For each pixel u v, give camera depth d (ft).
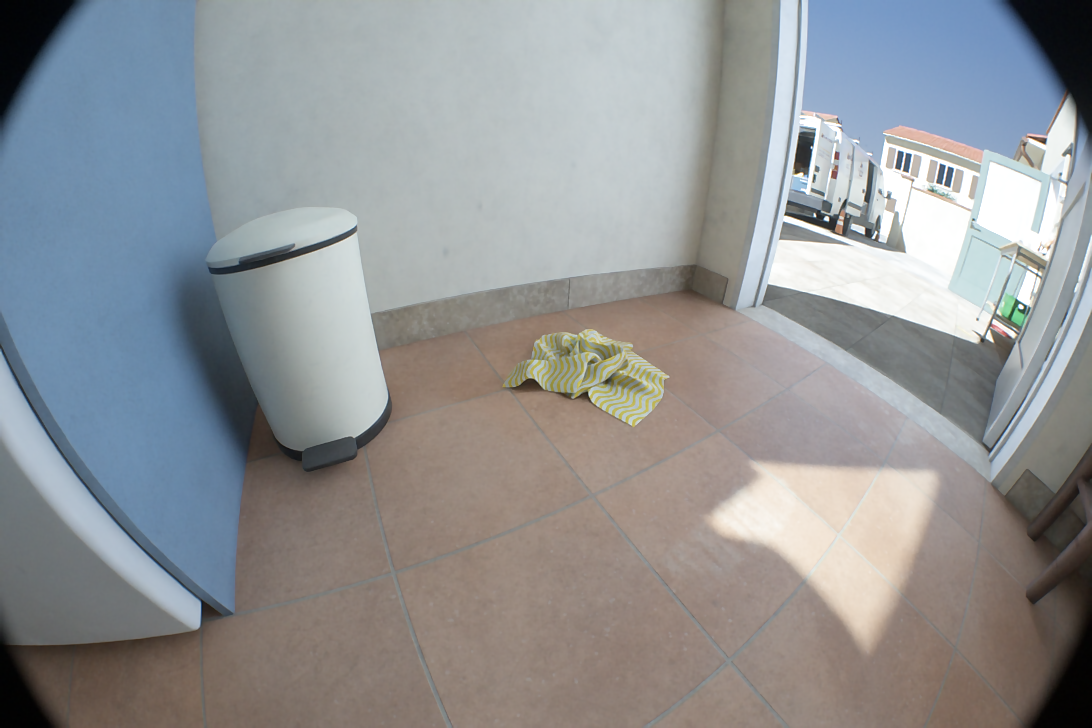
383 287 2.587
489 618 1.191
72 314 0.476
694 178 3.442
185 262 1.268
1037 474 1.032
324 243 1.332
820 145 13.385
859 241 16.186
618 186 3.090
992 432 1.712
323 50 1.462
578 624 1.182
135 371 0.803
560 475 1.817
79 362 0.505
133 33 0.415
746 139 2.939
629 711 0.893
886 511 1.474
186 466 1.044
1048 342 1.091
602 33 2.171
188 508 0.968
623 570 1.376
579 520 1.592
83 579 0.439
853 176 15.649
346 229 1.442
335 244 1.400
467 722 0.854
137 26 0.417
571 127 2.578
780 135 2.743
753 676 0.935
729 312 3.742
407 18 1.576
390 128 1.991
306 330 1.418
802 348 3.133
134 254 0.811
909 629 0.887
